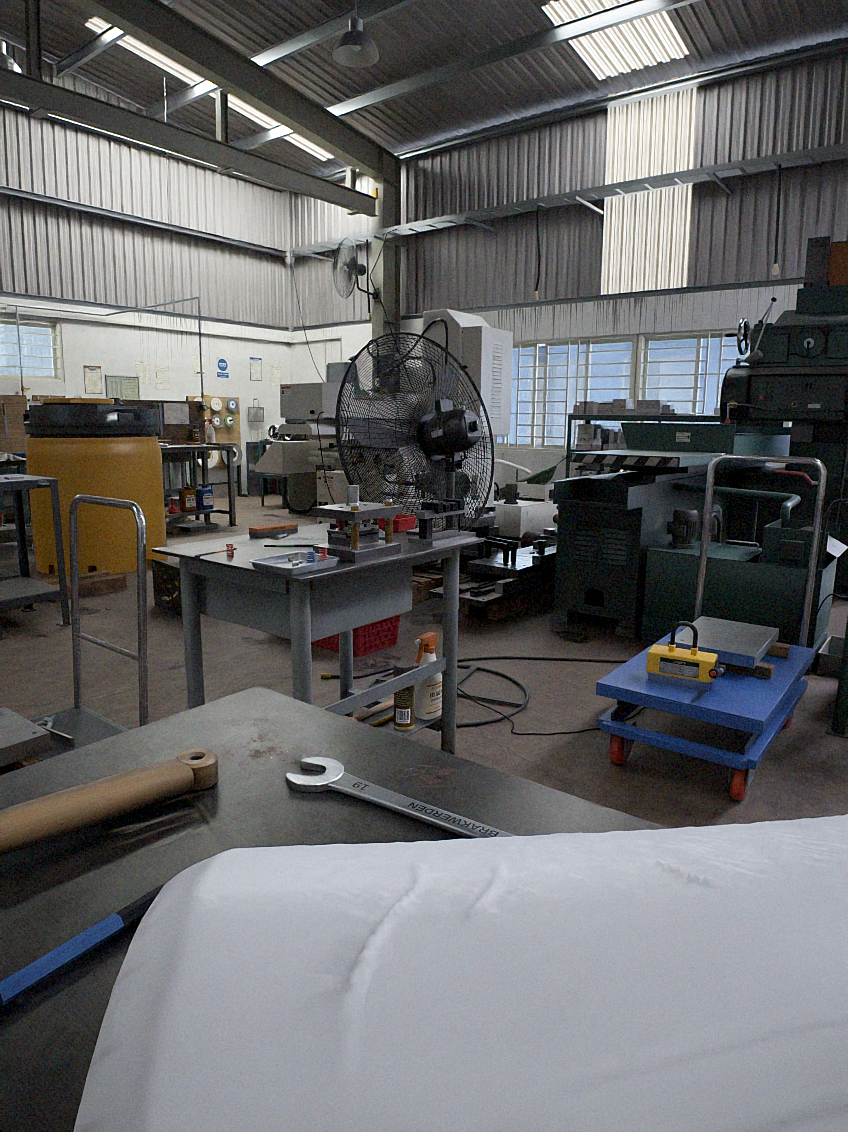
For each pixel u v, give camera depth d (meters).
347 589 1.842
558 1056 0.105
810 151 5.933
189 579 1.942
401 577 2.013
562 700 2.866
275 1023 0.108
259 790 0.476
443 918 0.129
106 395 8.729
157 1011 0.109
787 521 3.483
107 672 3.122
